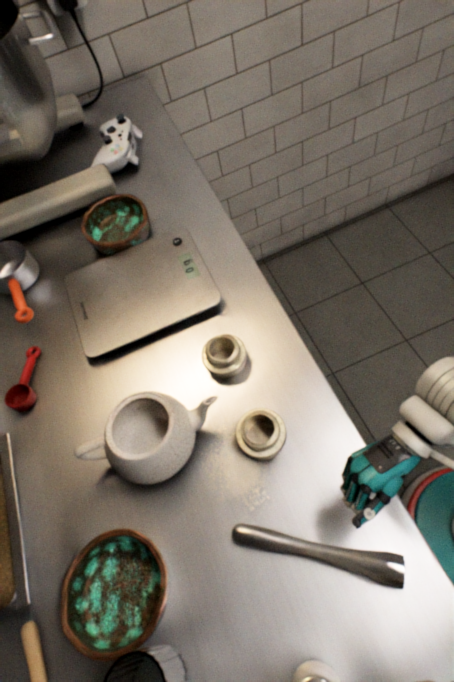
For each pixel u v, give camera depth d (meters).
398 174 1.871
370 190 1.879
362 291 1.790
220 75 1.251
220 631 0.539
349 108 1.511
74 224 0.927
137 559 0.586
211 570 0.571
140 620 0.553
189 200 0.910
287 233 1.883
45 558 0.611
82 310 0.784
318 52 1.315
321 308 1.781
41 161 1.046
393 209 1.971
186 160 0.971
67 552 0.610
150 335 0.762
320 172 1.684
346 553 0.534
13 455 0.693
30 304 0.838
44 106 0.828
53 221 0.941
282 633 0.529
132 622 0.553
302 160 1.603
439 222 1.896
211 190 0.914
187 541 0.592
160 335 0.759
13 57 0.746
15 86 0.765
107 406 0.708
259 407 0.667
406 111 1.622
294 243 1.955
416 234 1.885
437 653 0.500
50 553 0.613
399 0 1.297
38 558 0.613
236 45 1.208
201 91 1.264
